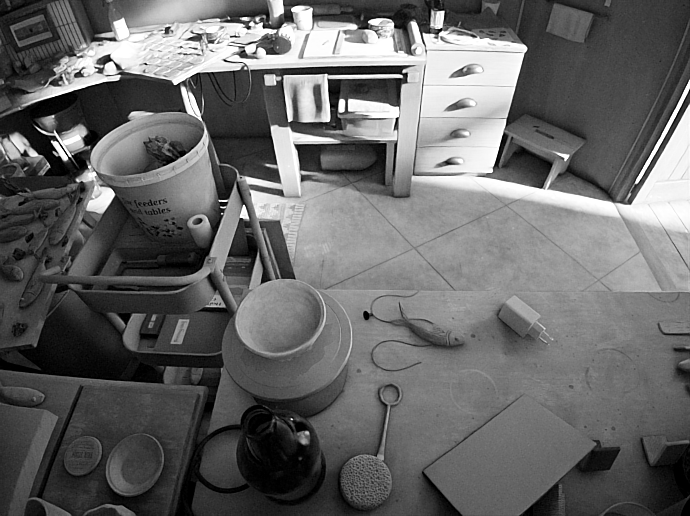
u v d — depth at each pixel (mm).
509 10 1894
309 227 1983
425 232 1930
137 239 1015
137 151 981
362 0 1904
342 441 550
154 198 851
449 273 1756
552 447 492
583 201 2045
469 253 1830
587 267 1749
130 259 962
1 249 1002
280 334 524
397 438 550
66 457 520
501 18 1864
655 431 529
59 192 1130
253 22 1845
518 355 626
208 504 498
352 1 1909
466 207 2039
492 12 1816
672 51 1477
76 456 521
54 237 996
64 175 2400
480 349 636
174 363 1057
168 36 1867
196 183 895
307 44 1634
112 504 485
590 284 1685
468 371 612
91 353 1141
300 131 2026
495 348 636
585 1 1633
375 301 706
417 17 1769
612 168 2000
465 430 553
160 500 491
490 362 620
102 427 556
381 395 588
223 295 897
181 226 945
